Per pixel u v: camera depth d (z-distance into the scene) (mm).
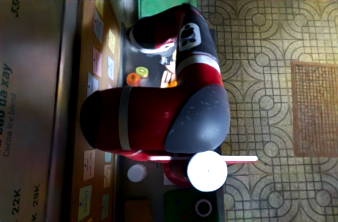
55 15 448
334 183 1909
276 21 2163
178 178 988
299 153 1932
